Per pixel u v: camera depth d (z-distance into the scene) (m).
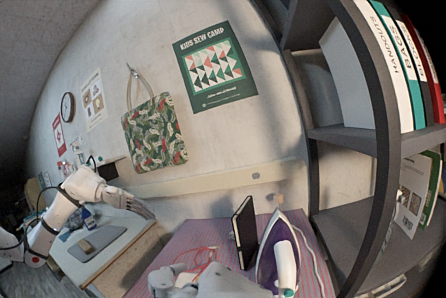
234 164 0.650
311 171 0.492
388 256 0.133
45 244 0.307
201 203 0.770
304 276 0.268
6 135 1.586
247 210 0.397
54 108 1.218
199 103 0.633
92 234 0.835
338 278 0.219
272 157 0.577
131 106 0.754
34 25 0.420
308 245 0.362
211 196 0.737
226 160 0.660
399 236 0.138
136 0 0.555
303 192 0.555
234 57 0.515
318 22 0.197
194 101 0.639
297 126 0.502
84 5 0.580
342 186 0.467
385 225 0.103
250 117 0.570
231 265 0.418
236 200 0.691
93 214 1.325
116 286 0.578
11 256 0.185
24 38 0.453
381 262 0.142
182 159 0.691
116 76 0.765
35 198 2.316
